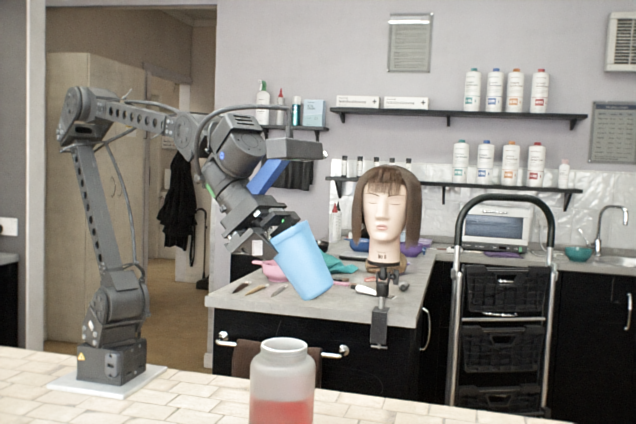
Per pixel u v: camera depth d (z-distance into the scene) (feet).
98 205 3.826
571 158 10.576
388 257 5.574
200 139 2.800
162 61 18.147
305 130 11.582
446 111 10.440
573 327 9.371
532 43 10.579
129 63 16.390
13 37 8.462
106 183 13.877
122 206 14.595
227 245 2.622
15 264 8.651
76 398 3.481
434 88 11.000
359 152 11.385
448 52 10.900
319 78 11.450
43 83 8.749
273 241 2.670
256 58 11.691
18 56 8.467
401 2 11.017
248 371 5.946
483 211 10.091
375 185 5.365
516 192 10.806
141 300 3.659
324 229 11.642
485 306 7.840
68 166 13.278
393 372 5.877
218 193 2.782
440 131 11.032
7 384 3.640
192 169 20.271
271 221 2.753
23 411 3.277
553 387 9.527
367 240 9.668
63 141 3.930
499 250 10.167
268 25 11.591
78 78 13.069
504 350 7.974
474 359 7.937
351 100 10.845
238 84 11.809
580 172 10.548
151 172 24.735
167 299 18.016
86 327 3.707
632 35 10.044
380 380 5.911
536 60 10.585
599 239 10.286
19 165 8.591
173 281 20.618
